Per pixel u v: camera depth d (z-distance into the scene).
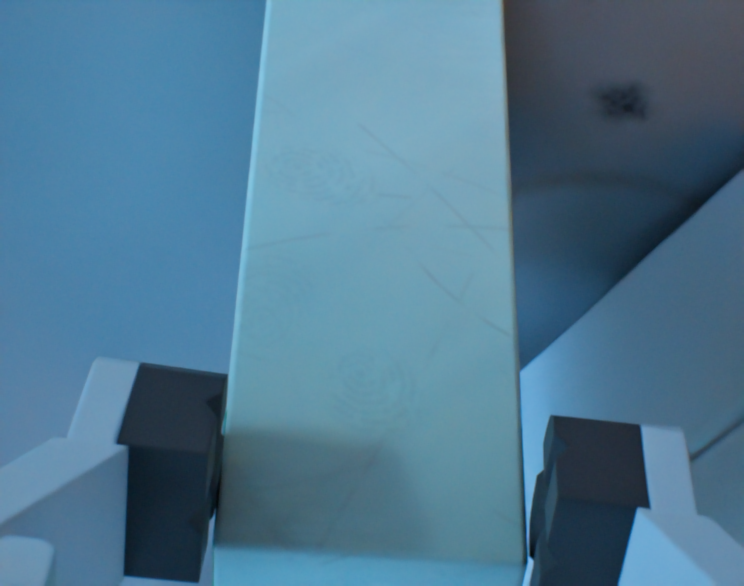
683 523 0.174
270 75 0.242
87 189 0.318
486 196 0.229
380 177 0.230
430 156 0.233
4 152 0.312
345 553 0.190
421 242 0.222
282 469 0.197
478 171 0.232
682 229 0.297
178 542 0.182
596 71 0.294
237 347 0.209
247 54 0.293
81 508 0.172
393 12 0.253
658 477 0.180
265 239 0.221
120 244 0.329
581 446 0.183
